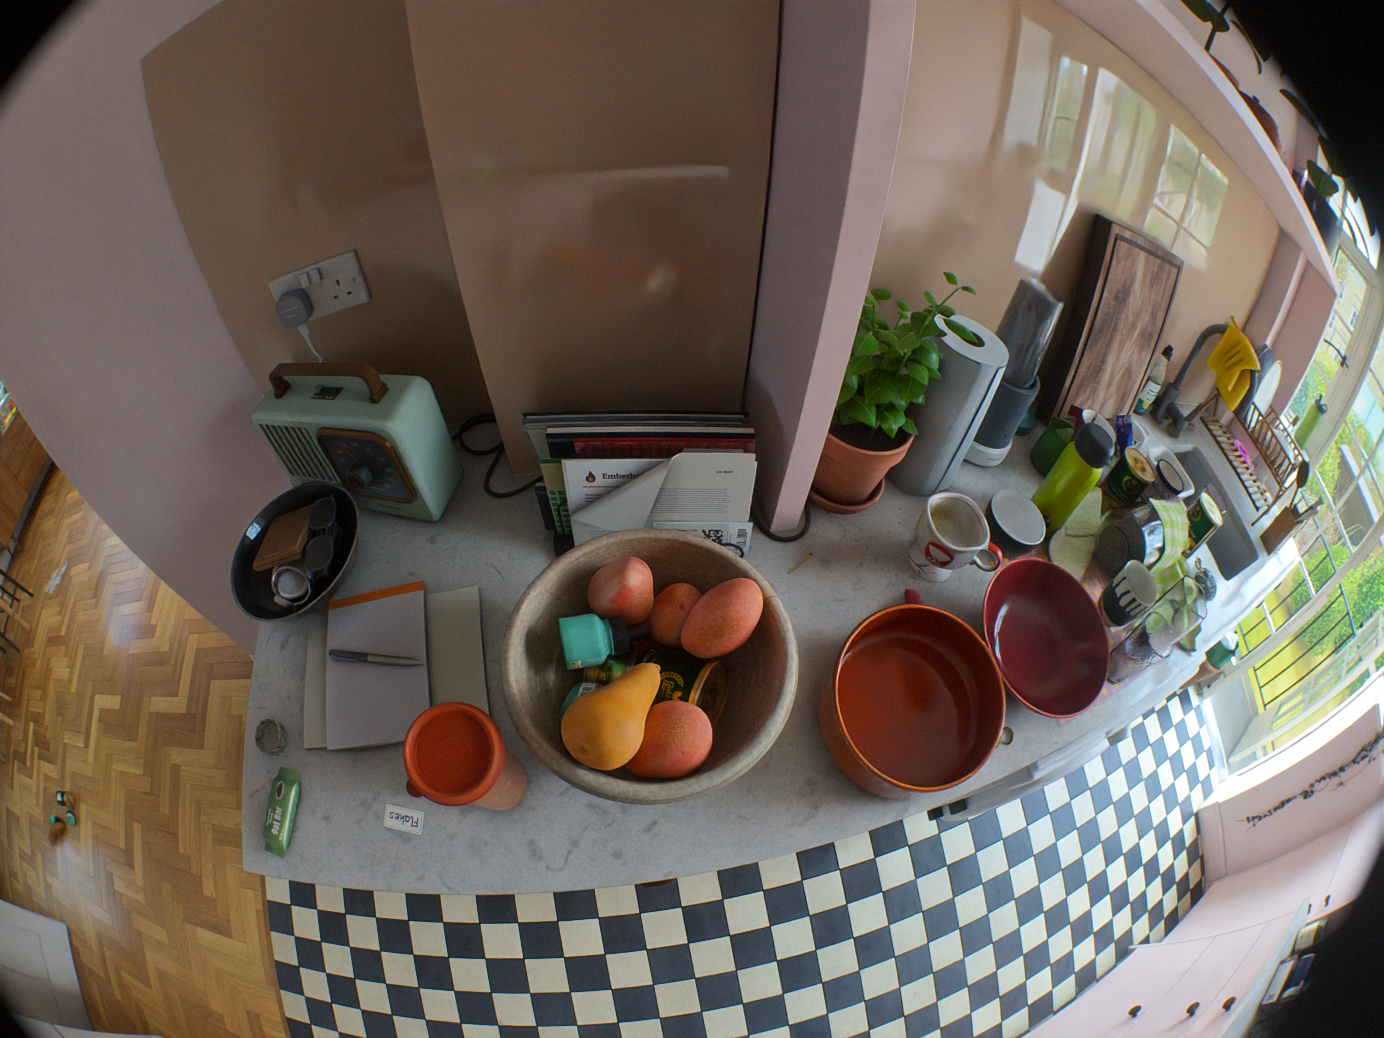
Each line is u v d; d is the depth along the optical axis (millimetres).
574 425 608
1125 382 762
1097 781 1213
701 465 583
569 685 553
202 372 618
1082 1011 634
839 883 1171
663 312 589
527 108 361
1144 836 1045
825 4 232
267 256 510
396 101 401
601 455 606
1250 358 506
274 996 862
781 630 487
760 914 1139
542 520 732
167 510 828
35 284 294
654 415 606
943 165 507
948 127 455
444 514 742
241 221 451
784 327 531
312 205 477
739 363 669
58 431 542
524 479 774
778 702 448
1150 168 409
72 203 250
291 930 1023
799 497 658
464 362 751
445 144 373
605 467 590
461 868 477
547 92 351
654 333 612
